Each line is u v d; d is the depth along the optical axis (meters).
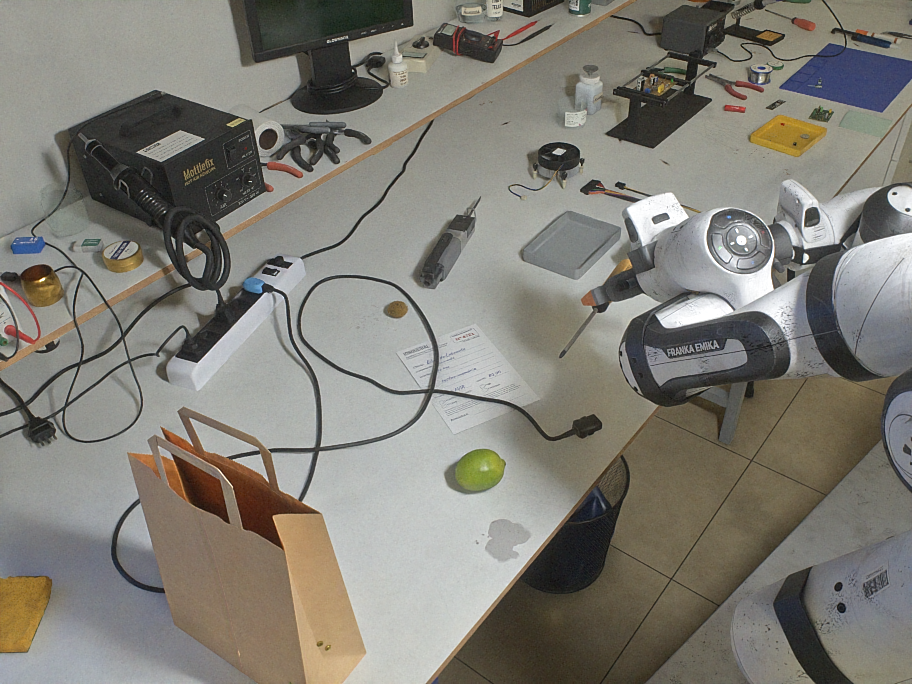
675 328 0.840
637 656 1.817
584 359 1.377
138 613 1.043
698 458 2.239
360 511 1.153
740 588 1.208
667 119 2.000
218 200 1.422
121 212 1.488
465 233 1.612
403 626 1.018
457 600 1.043
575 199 1.759
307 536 0.823
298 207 1.770
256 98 1.804
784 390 2.425
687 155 1.888
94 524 1.151
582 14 2.146
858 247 0.681
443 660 0.983
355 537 1.121
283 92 1.857
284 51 1.676
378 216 1.732
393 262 1.605
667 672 1.116
